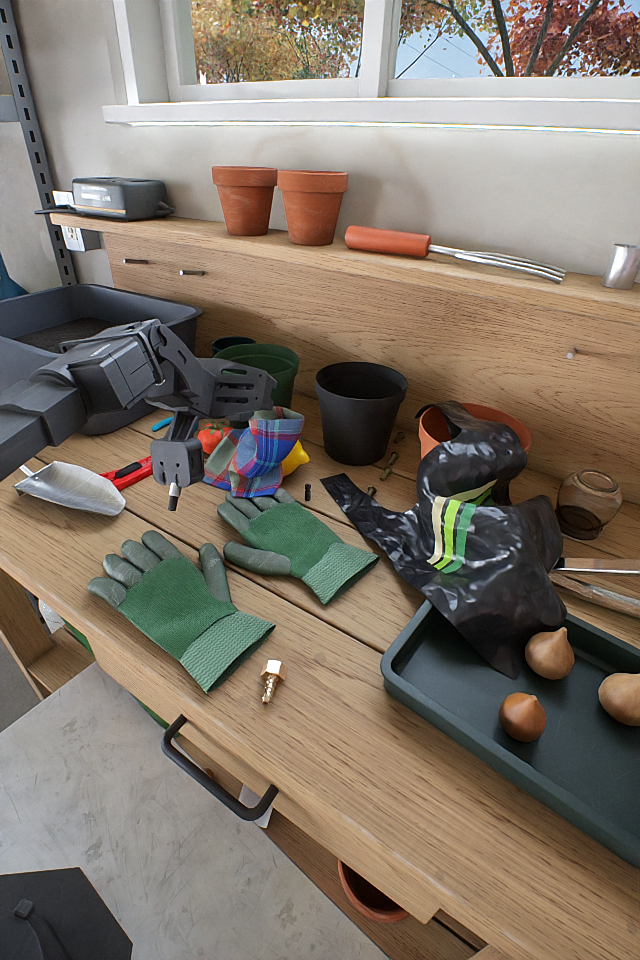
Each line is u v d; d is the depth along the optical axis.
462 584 0.440
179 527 0.569
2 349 0.694
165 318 0.864
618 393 0.584
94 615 0.459
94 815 0.471
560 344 0.594
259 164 0.722
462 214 0.602
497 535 0.446
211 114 0.687
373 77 0.638
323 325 0.777
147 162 0.838
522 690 0.406
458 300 0.637
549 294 0.480
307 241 0.633
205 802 0.486
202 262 0.854
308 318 0.787
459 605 0.423
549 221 0.554
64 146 0.932
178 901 0.418
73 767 0.507
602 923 0.281
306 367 0.841
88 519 0.575
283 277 0.774
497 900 0.290
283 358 0.762
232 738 0.375
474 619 0.417
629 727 0.381
